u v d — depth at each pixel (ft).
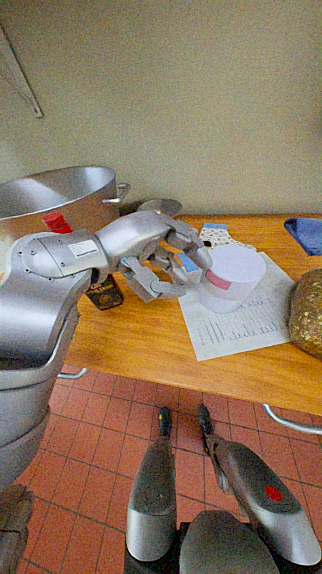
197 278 0.993
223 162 1.197
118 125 1.122
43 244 0.329
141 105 1.021
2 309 0.260
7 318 0.261
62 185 1.352
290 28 0.735
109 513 2.079
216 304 0.748
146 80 0.933
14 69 0.971
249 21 0.738
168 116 1.042
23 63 0.958
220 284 0.629
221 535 0.645
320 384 0.584
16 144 1.332
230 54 0.816
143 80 0.935
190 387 0.618
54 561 1.889
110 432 2.610
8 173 1.559
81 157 1.331
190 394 2.847
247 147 1.103
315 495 2.019
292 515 0.721
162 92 0.961
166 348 0.725
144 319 0.837
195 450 2.382
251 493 0.840
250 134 1.048
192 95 0.951
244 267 0.619
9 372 0.249
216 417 2.607
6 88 1.061
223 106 0.966
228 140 1.090
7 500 0.265
